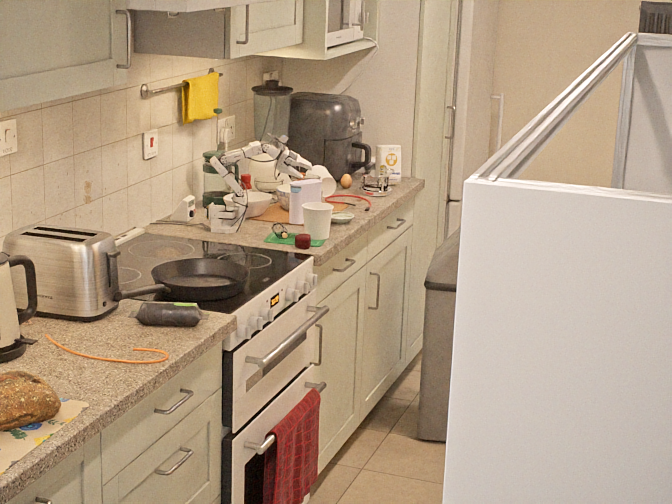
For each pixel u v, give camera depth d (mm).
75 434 2207
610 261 815
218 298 3000
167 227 3689
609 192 813
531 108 5539
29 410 2200
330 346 3804
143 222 3675
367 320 4156
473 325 859
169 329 2778
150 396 2580
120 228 3538
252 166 4183
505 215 830
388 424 4479
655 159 2180
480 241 841
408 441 4338
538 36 5445
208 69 3988
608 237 811
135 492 2584
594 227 813
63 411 2294
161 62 3657
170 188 3825
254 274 3233
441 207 5038
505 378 861
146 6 2775
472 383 871
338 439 3996
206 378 2861
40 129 3063
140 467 2576
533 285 837
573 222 816
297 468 3280
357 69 4521
